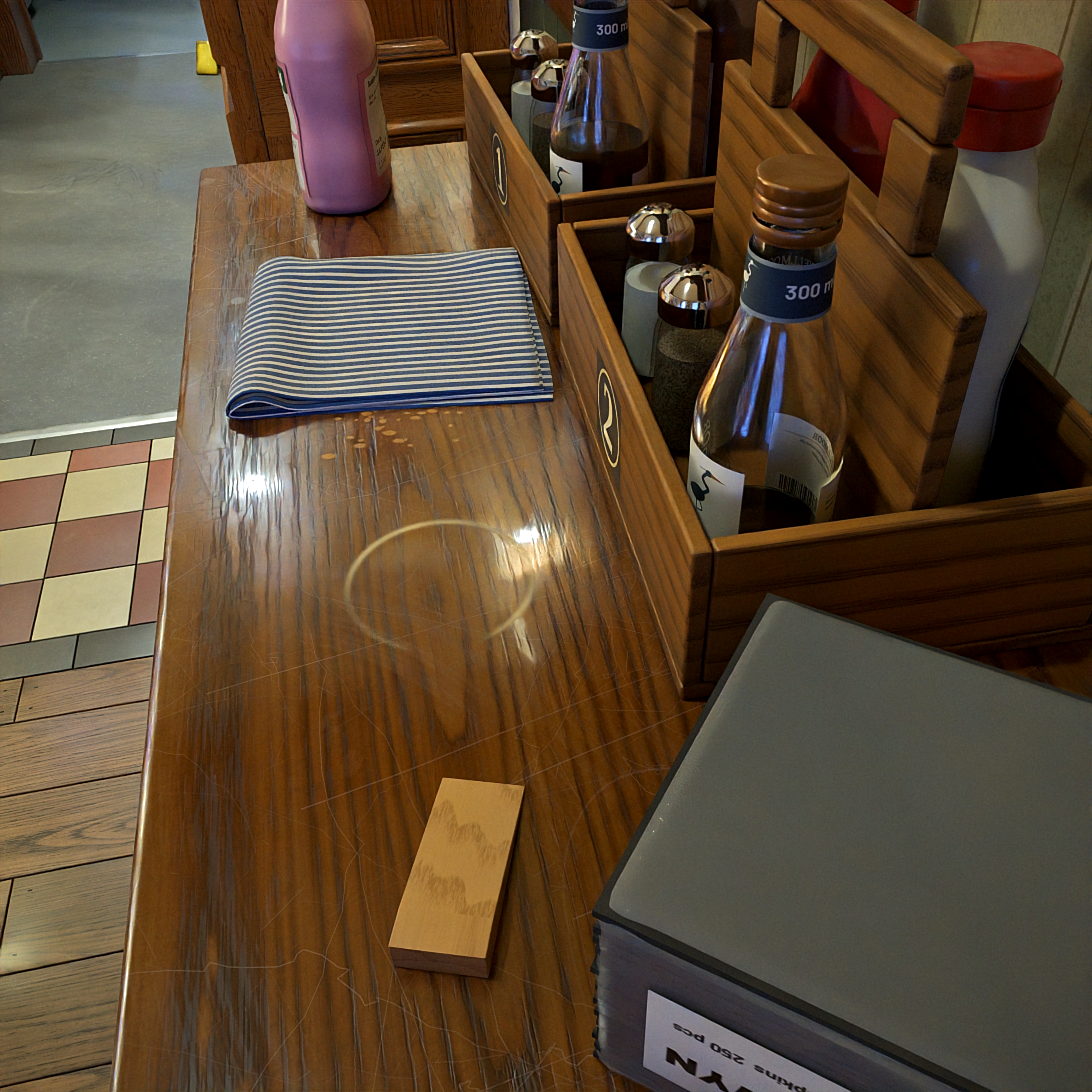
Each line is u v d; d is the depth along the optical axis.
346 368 0.582
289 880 0.353
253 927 0.340
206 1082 0.305
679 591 0.381
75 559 1.874
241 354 0.590
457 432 0.541
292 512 0.497
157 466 2.073
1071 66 0.462
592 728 0.396
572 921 0.339
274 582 0.461
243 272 0.679
